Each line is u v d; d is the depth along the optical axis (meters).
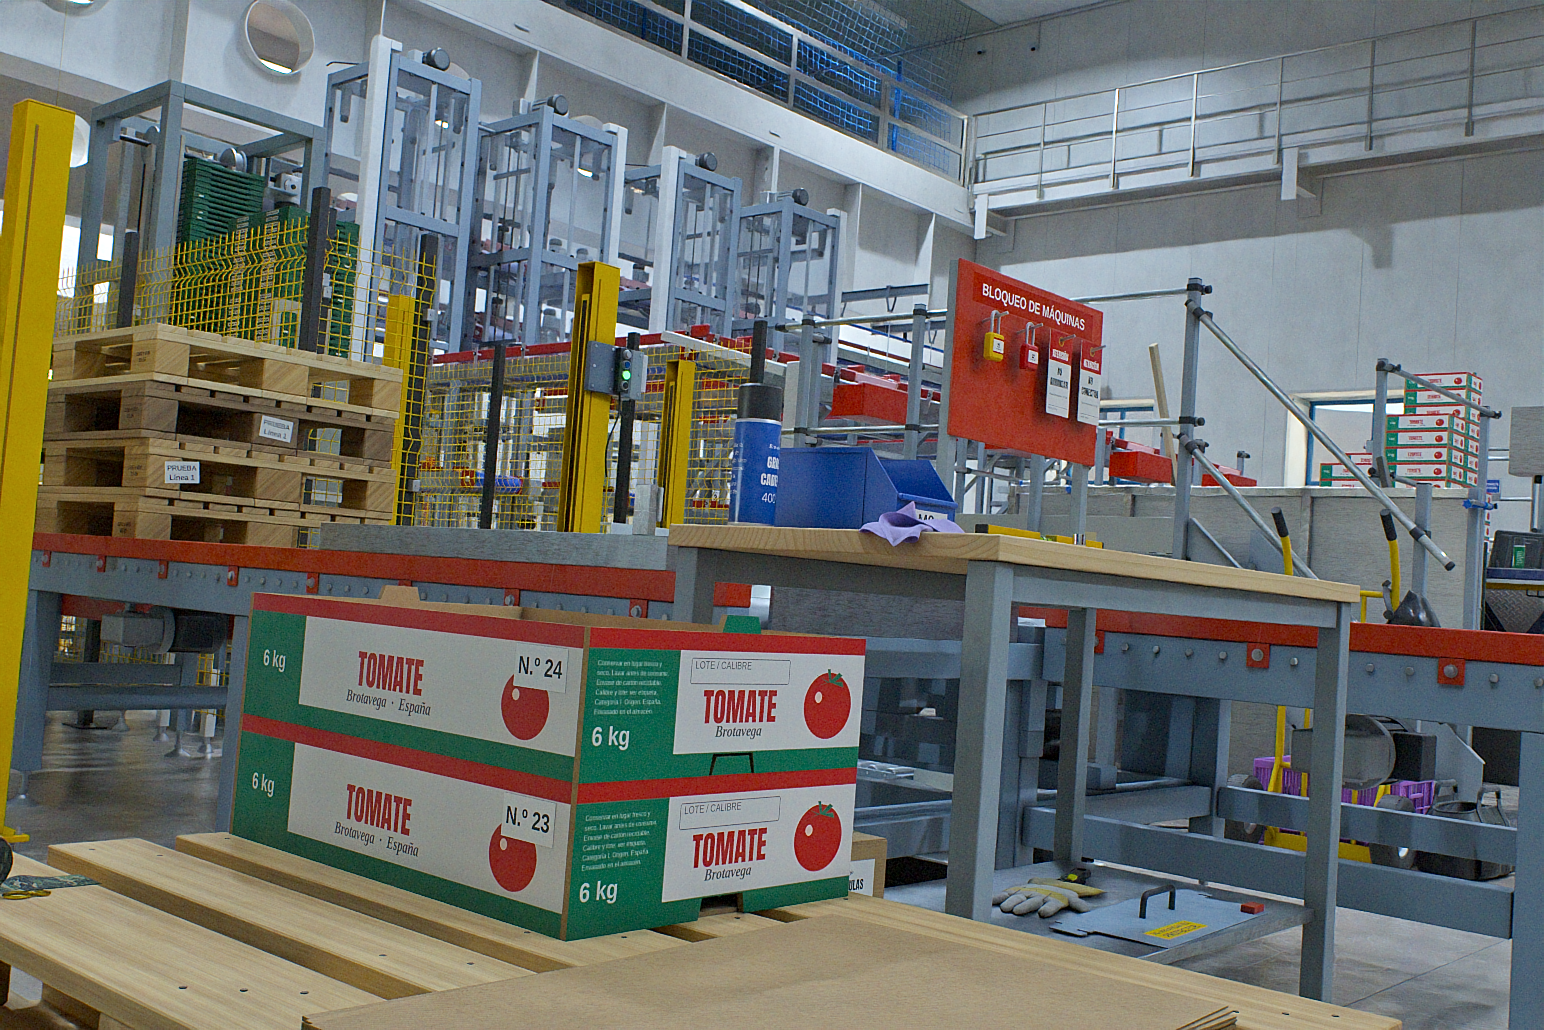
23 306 3.525
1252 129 19.652
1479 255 17.602
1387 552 6.179
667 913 1.418
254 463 4.333
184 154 8.551
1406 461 9.597
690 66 17.548
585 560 2.682
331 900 1.481
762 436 2.030
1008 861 3.120
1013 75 22.270
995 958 1.325
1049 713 3.652
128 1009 1.070
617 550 2.628
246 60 13.663
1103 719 6.282
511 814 1.389
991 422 2.577
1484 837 3.403
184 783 4.868
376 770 1.540
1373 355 18.327
